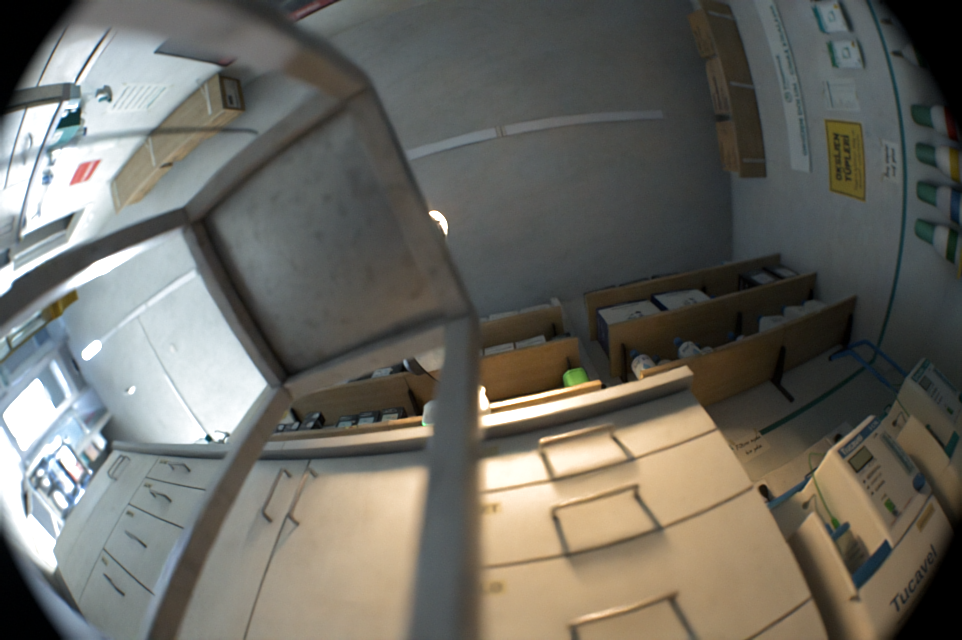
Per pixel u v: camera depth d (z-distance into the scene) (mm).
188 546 201
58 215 848
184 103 1180
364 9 1248
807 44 549
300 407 1636
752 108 1249
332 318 466
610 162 1912
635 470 452
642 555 324
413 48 1551
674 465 432
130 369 2770
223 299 413
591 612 277
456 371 322
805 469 646
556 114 1777
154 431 3361
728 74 1169
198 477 626
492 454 571
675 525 343
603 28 1441
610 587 300
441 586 136
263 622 286
